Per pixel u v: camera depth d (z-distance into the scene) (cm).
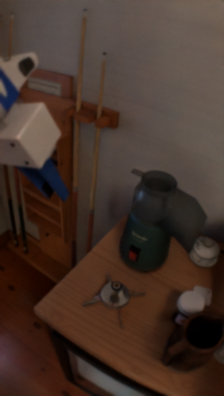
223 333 54.4
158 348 68.8
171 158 95.4
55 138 37.3
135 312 77.6
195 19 64.9
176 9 66.1
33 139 33.5
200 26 65.4
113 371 72.1
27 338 154.0
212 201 94.0
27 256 181.0
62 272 176.1
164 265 91.2
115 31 81.6
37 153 34.6
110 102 98.2
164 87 83.3
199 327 63.8
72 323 74.0
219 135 80.6
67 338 80.1
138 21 75.3
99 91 93.4
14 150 34.1
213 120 79.4
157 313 77.5
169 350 53.0
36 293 180.0
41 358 144.6
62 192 46.7
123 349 68.5
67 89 104.0
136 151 102.8
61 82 103.8
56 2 86.1
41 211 150.0
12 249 188.3
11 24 100.6
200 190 94.8
